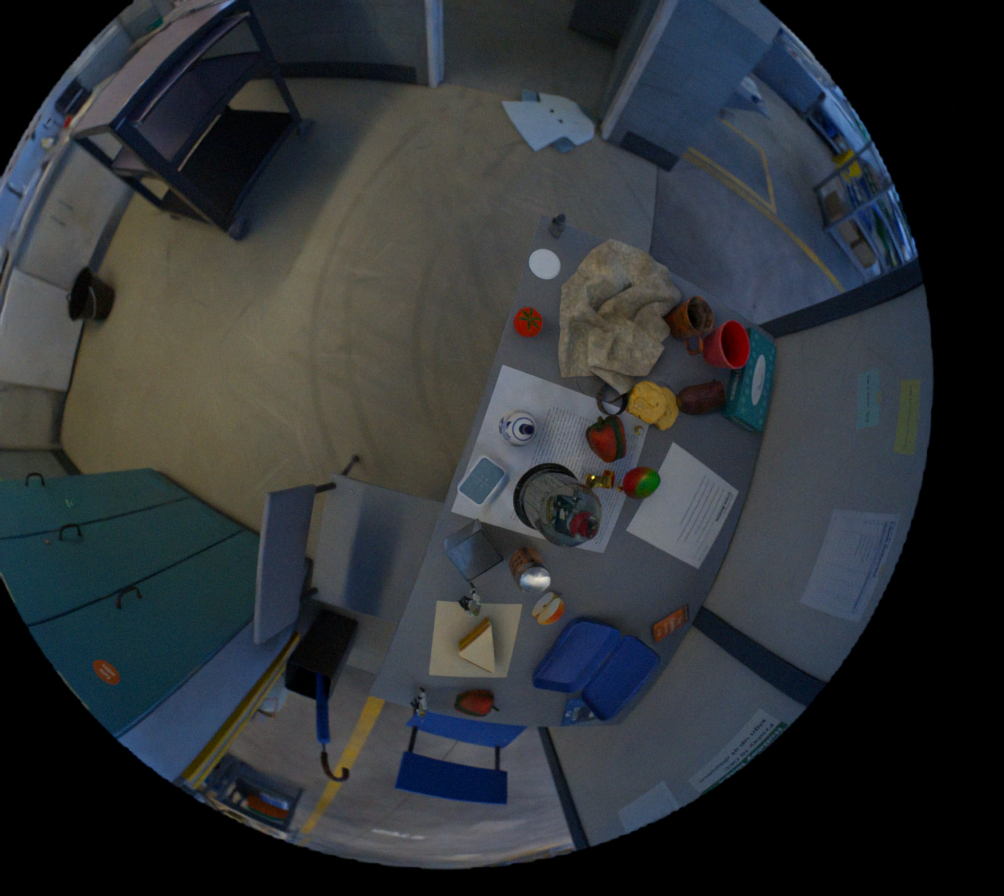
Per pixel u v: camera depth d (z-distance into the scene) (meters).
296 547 0.799
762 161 1.638
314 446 1.477
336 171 1.595
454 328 1.518
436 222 1.562
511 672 0.699
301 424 1.485
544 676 0.692
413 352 1.510
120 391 1.502
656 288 0.736
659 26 0.737
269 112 1.430
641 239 1.556
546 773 1.256
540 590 0.610
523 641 0.709
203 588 0.824
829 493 0.459
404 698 0.692
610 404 0.758
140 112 0.616
